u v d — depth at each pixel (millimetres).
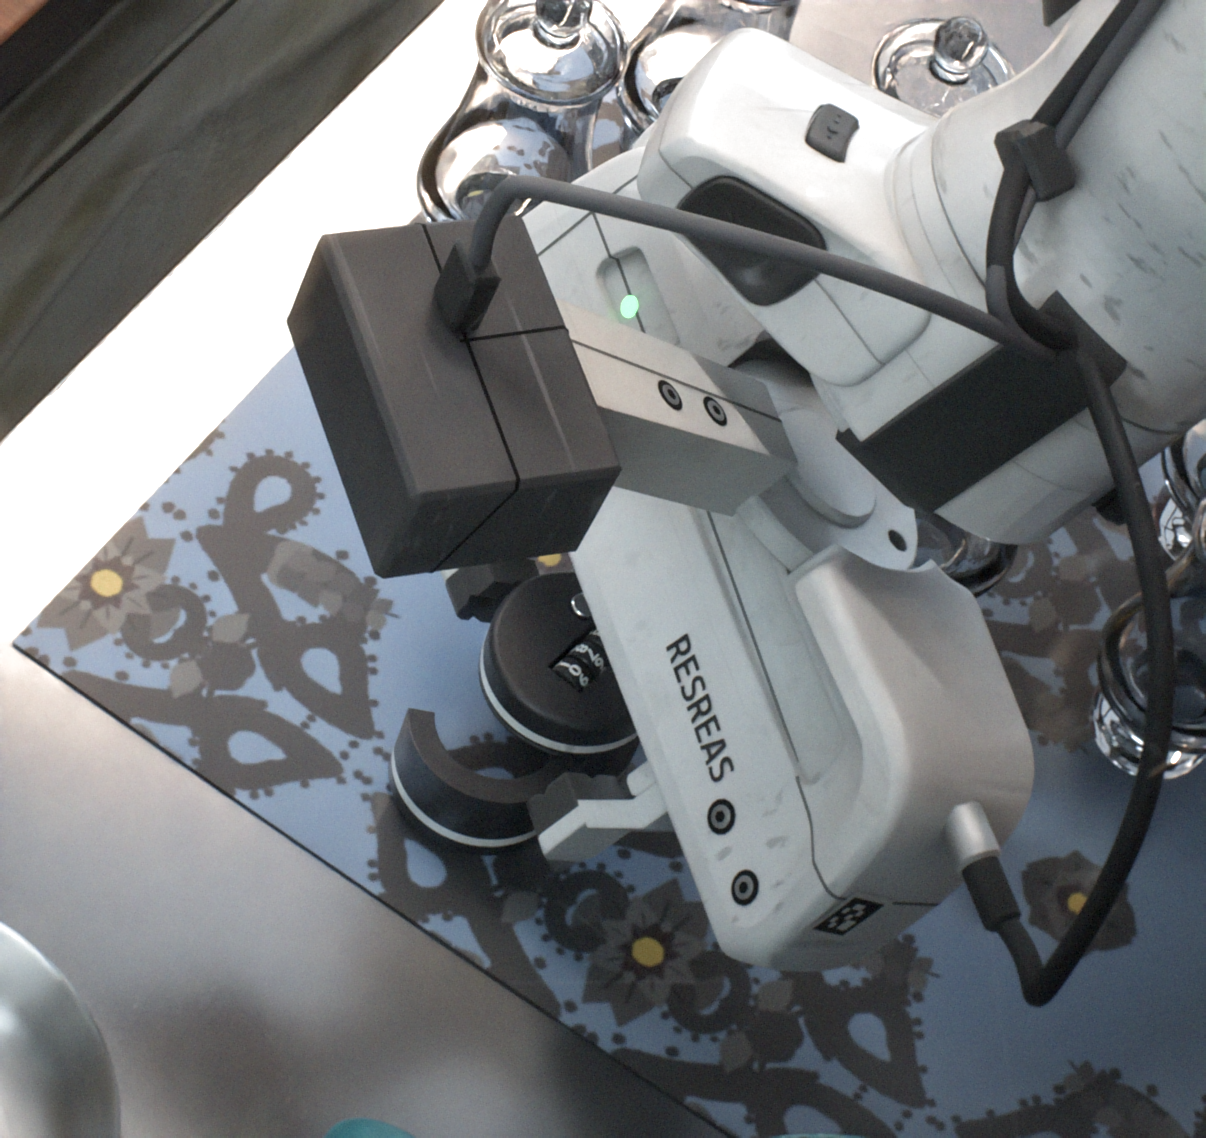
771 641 795
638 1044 848
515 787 851
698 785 799
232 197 1309
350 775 878
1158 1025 879
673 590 815
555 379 717
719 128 754
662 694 812
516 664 854
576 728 848
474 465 699
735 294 760
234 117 1247
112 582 898
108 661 884
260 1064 826
